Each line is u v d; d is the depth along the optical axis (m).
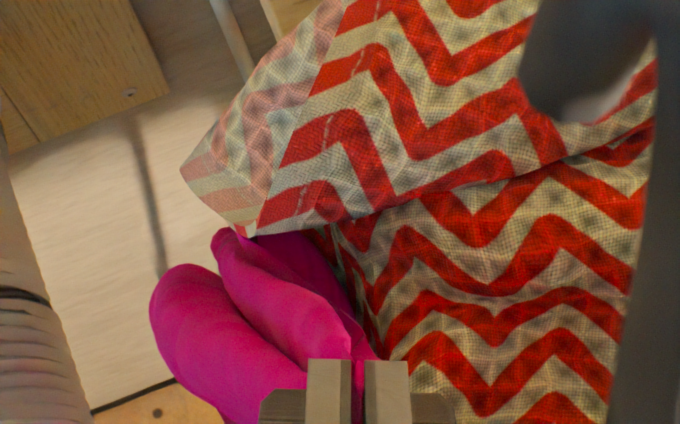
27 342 0.569
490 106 0.345
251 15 0.755
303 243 0.402
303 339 0.293
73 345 1.089
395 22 0.355
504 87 0.345
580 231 0.346
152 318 0.507
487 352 0.360
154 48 0.749
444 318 0.365
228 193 0.381
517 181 0.352
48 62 0.692
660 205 0.063
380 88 0.348
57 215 0.882
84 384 1.177
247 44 0.781
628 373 0.063
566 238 0.346
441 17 0.353
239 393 0.344
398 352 0.366
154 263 1.005
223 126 0.388
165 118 0.822
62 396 0.570
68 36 0.678
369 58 0.352
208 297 0.445
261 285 0.350
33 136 0.750
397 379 0.237
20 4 0.641
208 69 0.789
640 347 0.063
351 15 0.358
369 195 0.351
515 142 0.346
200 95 0.812
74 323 1.050
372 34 0.355
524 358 0.363
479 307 0.363
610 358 0.361
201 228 0.980
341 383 0.235
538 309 0.360
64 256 0.939
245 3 0.742
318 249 0.412
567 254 0.346
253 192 0.378
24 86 0.703
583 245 0.346
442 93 0.347
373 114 0.347
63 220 0.891
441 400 0.240
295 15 0.402
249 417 0.443
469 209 0.352
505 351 0.362
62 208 0.876
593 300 0.355
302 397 0.239
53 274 0.958
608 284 0.350
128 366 1.177
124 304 1.052
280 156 0.377
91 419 0.591
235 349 0.329
